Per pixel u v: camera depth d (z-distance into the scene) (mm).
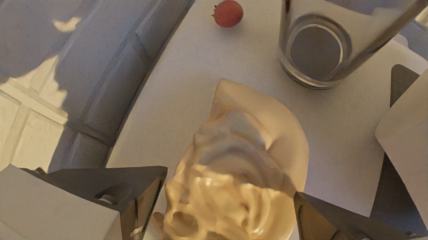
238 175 111
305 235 93
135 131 168
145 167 107
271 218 117
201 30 193
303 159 127
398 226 132
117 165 161
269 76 177
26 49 119
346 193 146
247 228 109
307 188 150
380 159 152
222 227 100
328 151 157
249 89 142
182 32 194
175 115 170
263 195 114
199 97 174
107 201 58
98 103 229
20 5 98
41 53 134
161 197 153
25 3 102
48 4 121
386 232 65
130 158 162
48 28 131
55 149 181
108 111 252
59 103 172
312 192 149
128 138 167
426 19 220
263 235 114
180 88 177
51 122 169
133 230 71
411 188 100
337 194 147
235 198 112
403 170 100
